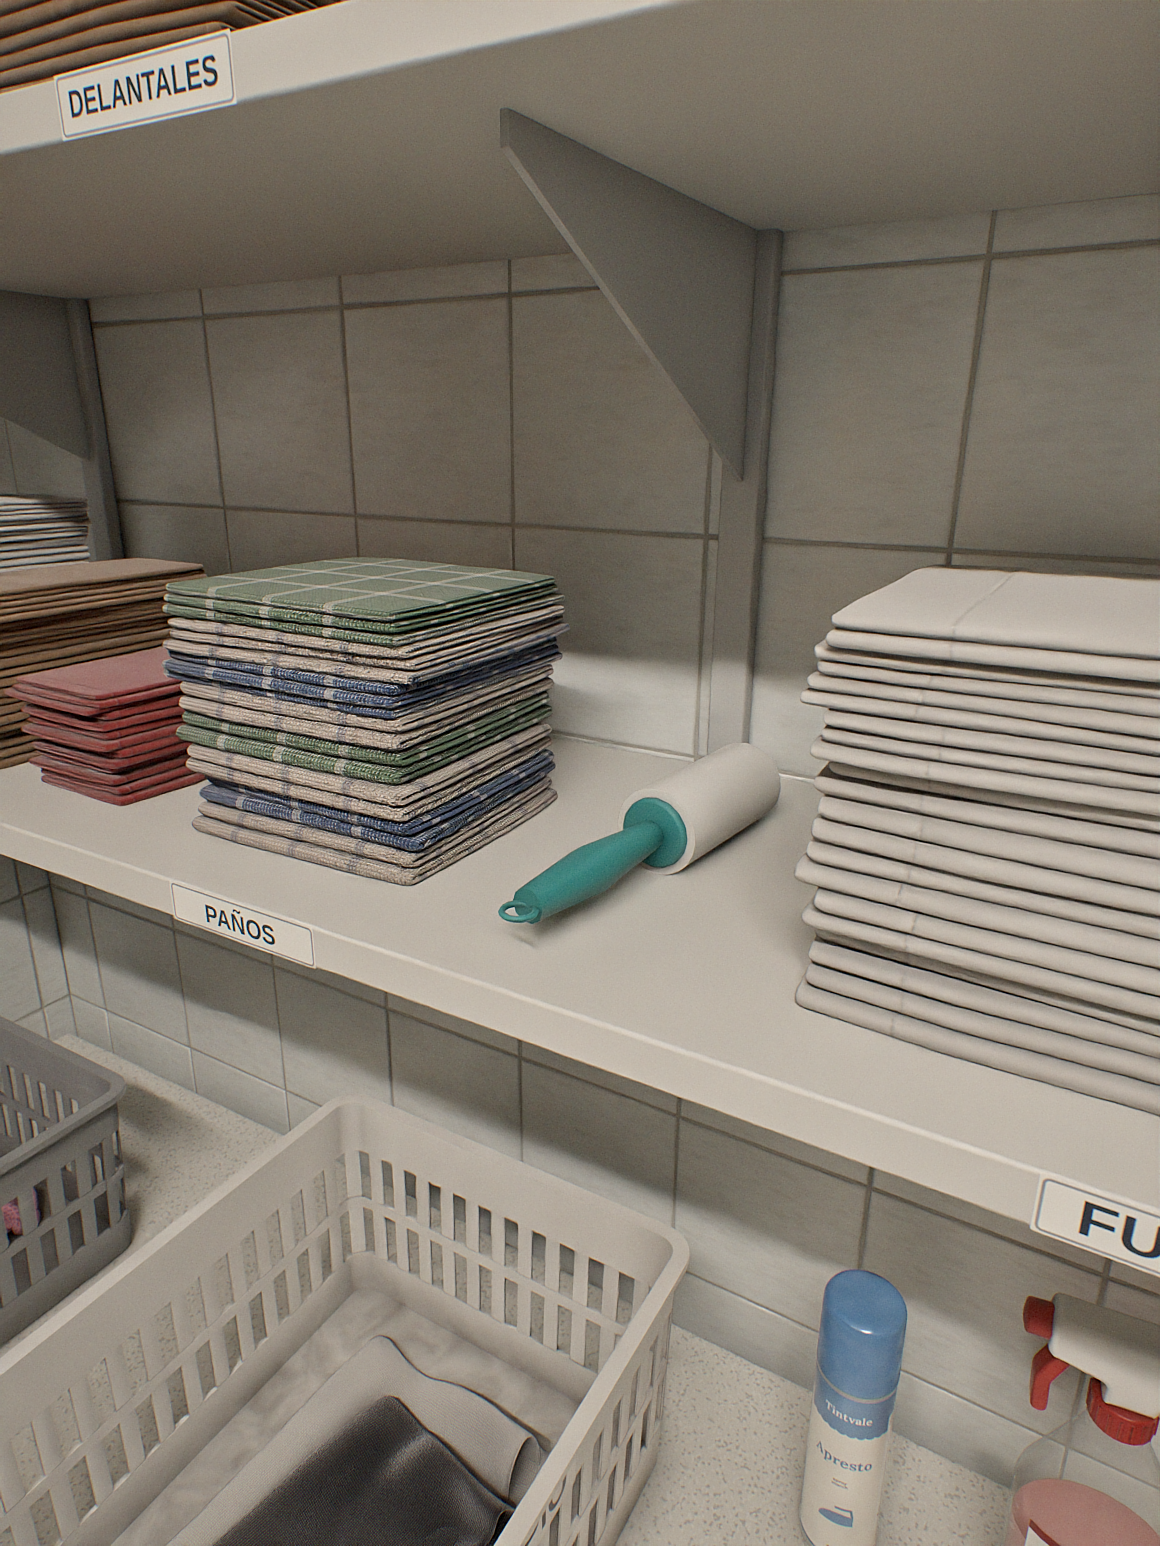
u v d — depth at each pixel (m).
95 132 0.388
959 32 0.286
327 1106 0.796
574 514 0.687
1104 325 0.503
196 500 0.876
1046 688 0.315
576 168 0.395
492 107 0.352
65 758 0.622
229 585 0.515
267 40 0.337
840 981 0.384
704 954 0.434
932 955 0.356
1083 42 0.294
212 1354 0.715
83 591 0.698
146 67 0.366
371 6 0.314
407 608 0.458
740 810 0.532
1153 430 0.504
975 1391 0.718
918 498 0.570
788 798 0.621
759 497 0.602
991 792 0.331
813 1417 0.640
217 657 0.509
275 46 0.336
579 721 0.733
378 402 0.746
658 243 0.463
